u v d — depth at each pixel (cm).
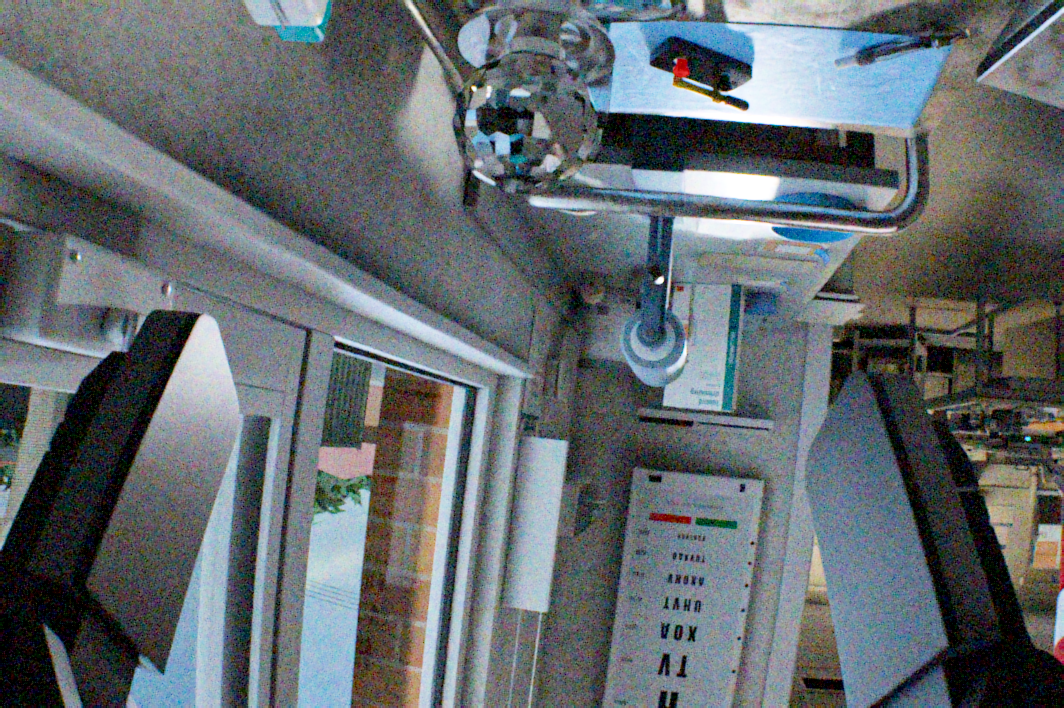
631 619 167.3
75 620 5.4
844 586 8.1
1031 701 5.1
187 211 37.1
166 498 7.1
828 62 57.6
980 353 367.4
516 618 138.4
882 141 255.2
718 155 82.1
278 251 45.3
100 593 5.6
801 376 174.6
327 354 65.4
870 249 389.4
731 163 81.6
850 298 146.3
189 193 35.4
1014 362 518.0
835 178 79.3
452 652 115.0
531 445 127.6
